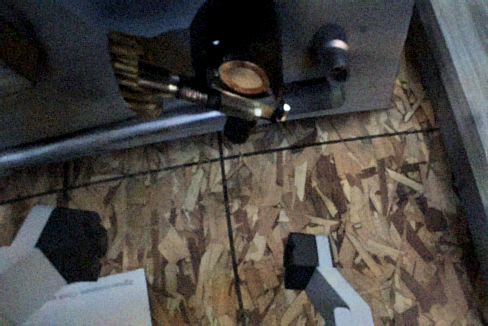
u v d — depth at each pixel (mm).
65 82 211
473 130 311
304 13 211
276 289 318
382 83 302
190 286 309
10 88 170
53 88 213
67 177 312
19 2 153
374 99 325
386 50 261
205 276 312
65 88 216
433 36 335
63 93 219
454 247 348
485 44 331
